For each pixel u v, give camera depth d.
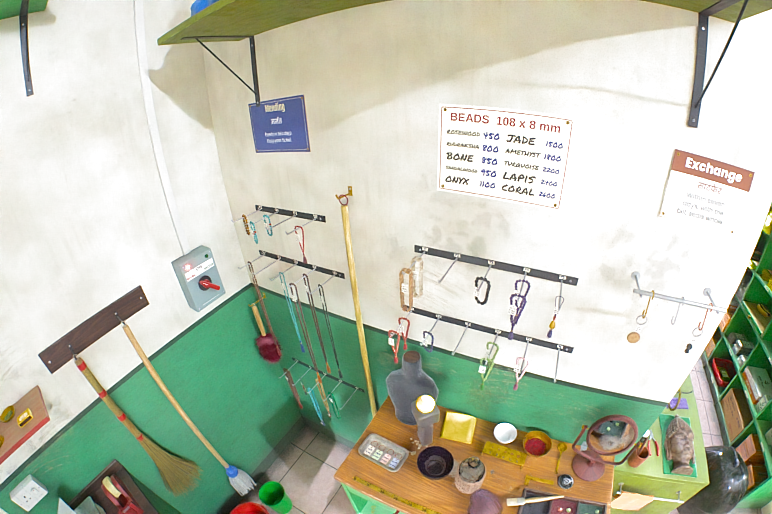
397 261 0.952
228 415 1.349
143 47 0.687
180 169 0.969
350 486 0.909
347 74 0.741
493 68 0.600
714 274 0.560
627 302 0.696
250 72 0.860
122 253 0.821
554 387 0.915
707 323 0.610
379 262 0.985
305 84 0.804
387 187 0.850
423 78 0.672
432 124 0.717
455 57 0.620
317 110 0.828
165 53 0.775
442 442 1.051
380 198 0.876
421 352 1.094
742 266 0.516
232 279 1.295
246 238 1.252
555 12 0.490
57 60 0.464
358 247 0.994
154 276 0.948
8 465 0.386
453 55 0.620
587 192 0.634
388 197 0.863
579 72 0.529
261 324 1.381
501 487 0.883
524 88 0.593
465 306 0.920
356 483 0.913
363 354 1.167
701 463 0.895
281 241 1.152
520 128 0.635
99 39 0.555
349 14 0.658
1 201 0.423
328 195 0.951
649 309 0.675
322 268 1.109
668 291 0.633
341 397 1.522
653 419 0.800
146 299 0.916
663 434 1.068
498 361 0.963
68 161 0.594
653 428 1.110
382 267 0.989
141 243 0.883
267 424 1.623
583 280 0.727
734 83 0.383
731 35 0.275
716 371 1.883
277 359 1.482
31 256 0.531
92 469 0.686
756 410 1.250
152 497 0.826
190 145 0.981
